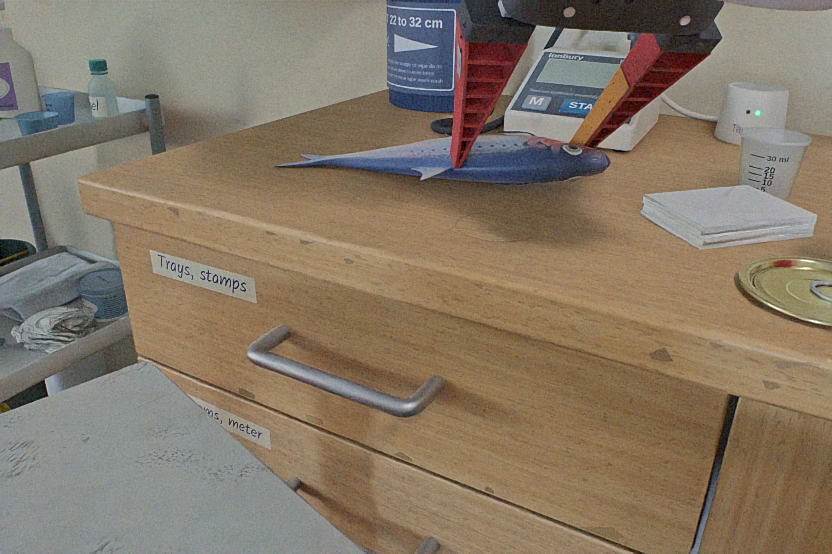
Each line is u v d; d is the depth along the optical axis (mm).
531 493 421
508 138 483
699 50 401
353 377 462
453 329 405
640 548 394
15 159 880
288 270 435
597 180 519
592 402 375
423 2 685
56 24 1226
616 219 443
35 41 1274
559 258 385
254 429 539
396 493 483
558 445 397
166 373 574
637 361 335
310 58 975
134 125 1029
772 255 393
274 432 528
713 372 318
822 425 316
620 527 396
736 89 614
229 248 454
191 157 563
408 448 460
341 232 417
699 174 538
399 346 431
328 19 937
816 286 354
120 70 1183
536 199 476
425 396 406
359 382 461
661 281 360
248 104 1064
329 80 973
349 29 927
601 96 453
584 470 394
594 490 396
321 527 243
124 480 263
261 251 439
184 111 1140
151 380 325
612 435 377
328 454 505
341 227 424
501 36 359
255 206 457
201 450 280
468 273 368
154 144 1050
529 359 386
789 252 398
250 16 1001
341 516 524
